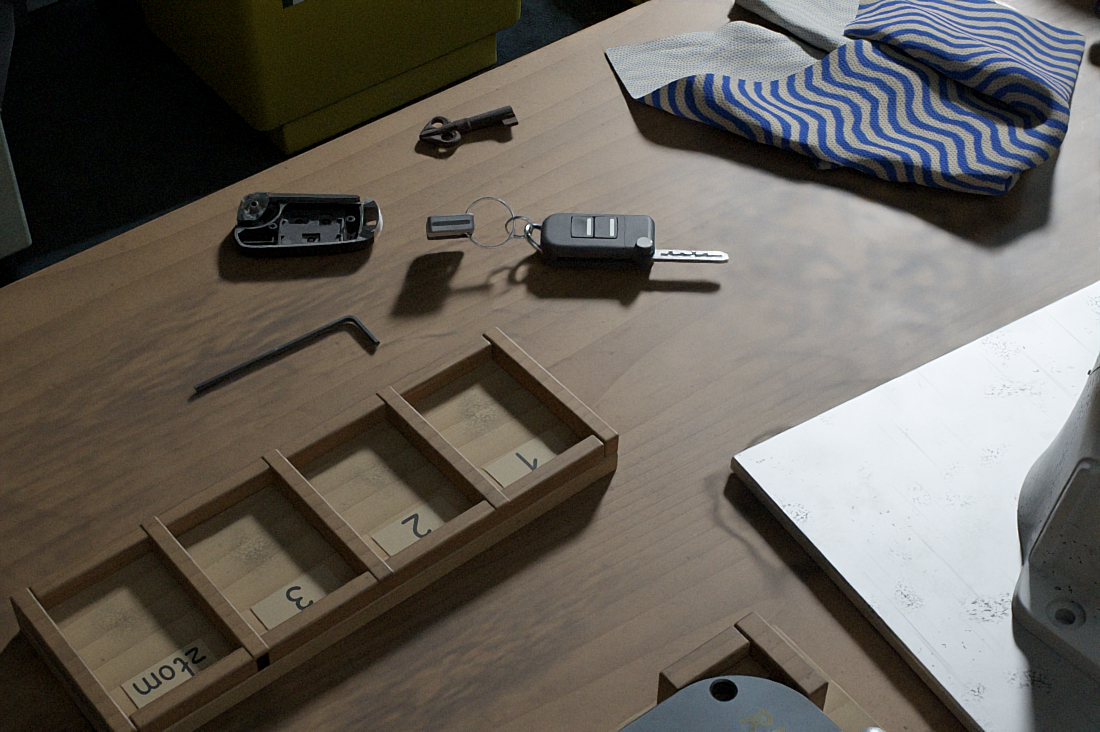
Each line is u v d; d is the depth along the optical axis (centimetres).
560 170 102.1
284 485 83.0
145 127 242.6
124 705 75.7
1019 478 85.2
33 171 236.1
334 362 91.5
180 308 94.1
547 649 79.4
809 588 81.8
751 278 96.0
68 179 235.0
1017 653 78.2
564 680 78.3
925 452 86.3
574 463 83.9
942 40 105.4
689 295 95.1
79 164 237.2
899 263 97.0
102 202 231.9
